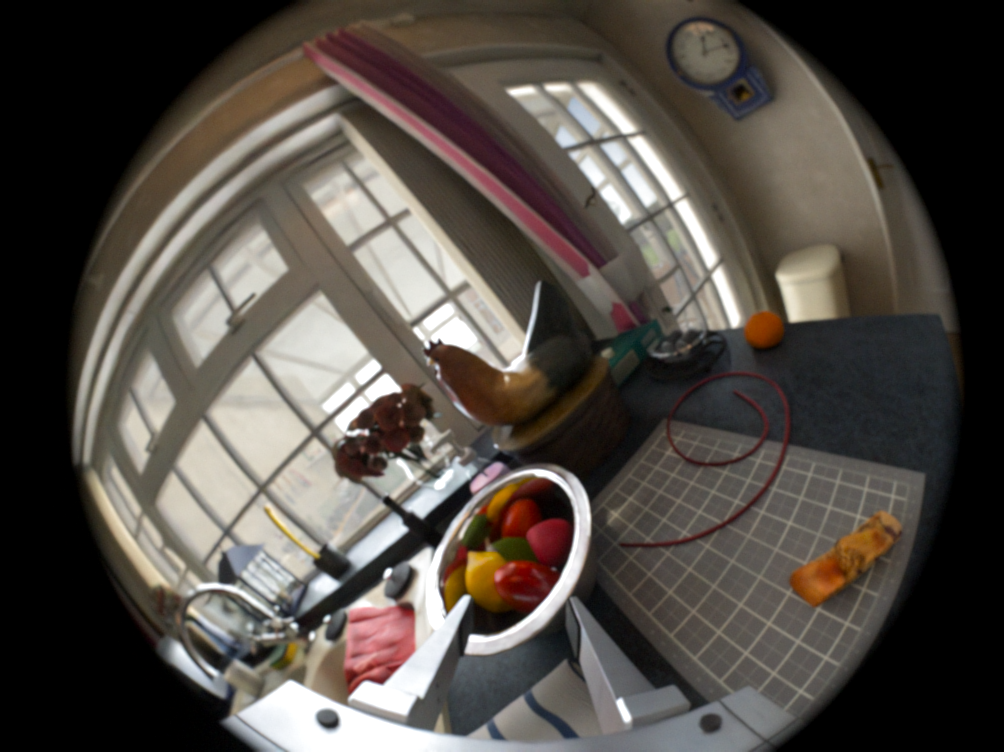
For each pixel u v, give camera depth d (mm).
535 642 169
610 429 325
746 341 300
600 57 540
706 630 101
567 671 117
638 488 253
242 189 352
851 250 460
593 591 186
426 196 456
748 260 828
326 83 274
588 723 79
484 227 501
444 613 172
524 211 362
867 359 121
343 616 318
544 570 189
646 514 219
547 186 350
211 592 188
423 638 222
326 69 223
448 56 366
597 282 421
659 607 138
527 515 259
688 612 120
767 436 182
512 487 296
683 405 308
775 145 468
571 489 212
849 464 97
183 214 237
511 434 331
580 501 192
